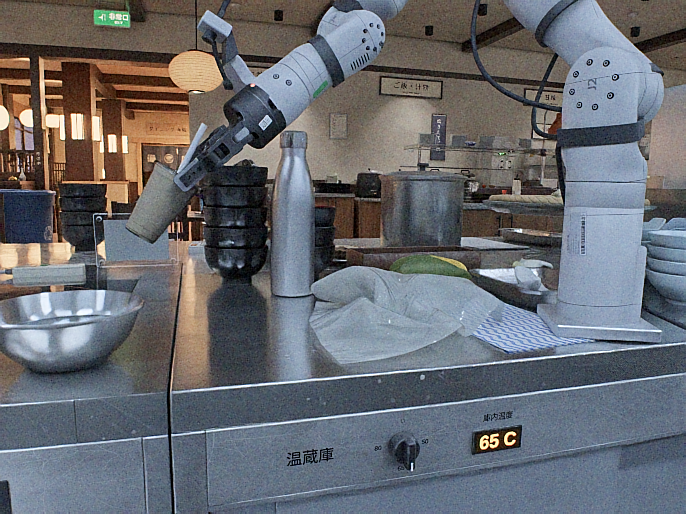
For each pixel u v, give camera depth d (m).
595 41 0.658
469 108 7.113
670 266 0.787
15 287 0.856
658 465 0.660
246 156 6.358
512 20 5.842
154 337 0.598
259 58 6.240
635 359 0.589
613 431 0.595
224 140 0.605
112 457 0.438
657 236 0.805
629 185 0.595
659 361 0.601
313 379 0.481
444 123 7.023
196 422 0.454
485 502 0.563
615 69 0.575
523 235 1.661
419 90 6.863
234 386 0.461
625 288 0.614
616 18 5.745
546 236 1.560
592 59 0.594
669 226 0.983
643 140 8.026
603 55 0.585
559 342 0.597
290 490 0.489
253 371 0.496
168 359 0.525
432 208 1.168
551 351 0.570
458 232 1.217
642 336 0.600
